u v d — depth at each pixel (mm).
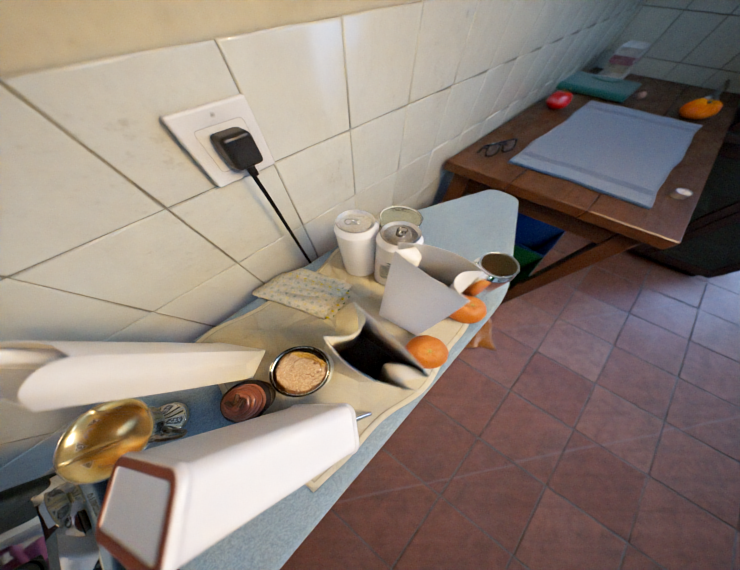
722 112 865
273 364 326
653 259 1489
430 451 953
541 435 987
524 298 1346
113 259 253
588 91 916
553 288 1385
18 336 243
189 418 318
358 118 350
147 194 235
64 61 151
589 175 629
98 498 270
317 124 309
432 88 420
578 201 577
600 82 943
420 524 840
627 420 1022
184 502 131
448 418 1017
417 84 386
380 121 388
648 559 798
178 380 222
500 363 1147
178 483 134
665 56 1010
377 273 399
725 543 822
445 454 948
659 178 624
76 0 140
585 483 904
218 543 255
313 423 224
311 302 399
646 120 812
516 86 674
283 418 246
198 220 289
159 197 241
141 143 202
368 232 307
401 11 278
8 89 144
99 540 156
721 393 1087
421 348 326
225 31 192
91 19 147
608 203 574
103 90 167
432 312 231
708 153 707
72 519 246
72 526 243
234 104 217
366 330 281
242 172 270
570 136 742
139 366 190
